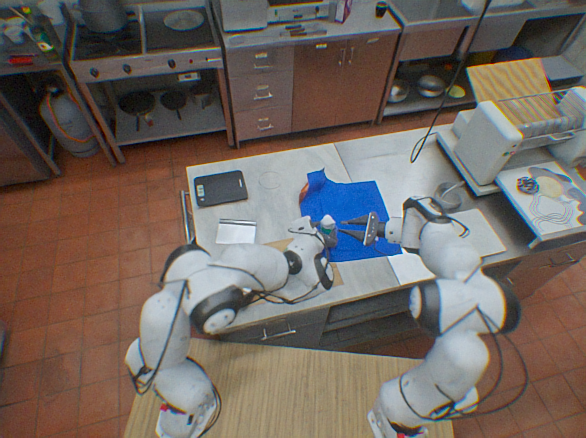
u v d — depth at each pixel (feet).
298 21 8.042
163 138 8.996
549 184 5.116
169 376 2.994
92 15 7.280
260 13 7.444
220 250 4.688
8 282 7.436
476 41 9.095
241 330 4.493
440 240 2.788
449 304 2.399
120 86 9.607
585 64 9.672
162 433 3.845
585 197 5.011
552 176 5.217
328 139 10.138
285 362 4.314
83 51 7.644
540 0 8.991
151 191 8.896
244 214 5.023
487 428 6.207
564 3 8.927
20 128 7.970
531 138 4.651
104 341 6.829
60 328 6.941
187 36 7.687
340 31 7.857
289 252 3.333
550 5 8.856
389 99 10.264
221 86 8.255
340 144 5.870
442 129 6.155
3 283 7.420
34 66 6.819
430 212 3.187
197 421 3.774
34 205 8.548
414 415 2.906
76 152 9.556
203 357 4.317
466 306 2.384
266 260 2.727
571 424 6.283
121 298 7.319
